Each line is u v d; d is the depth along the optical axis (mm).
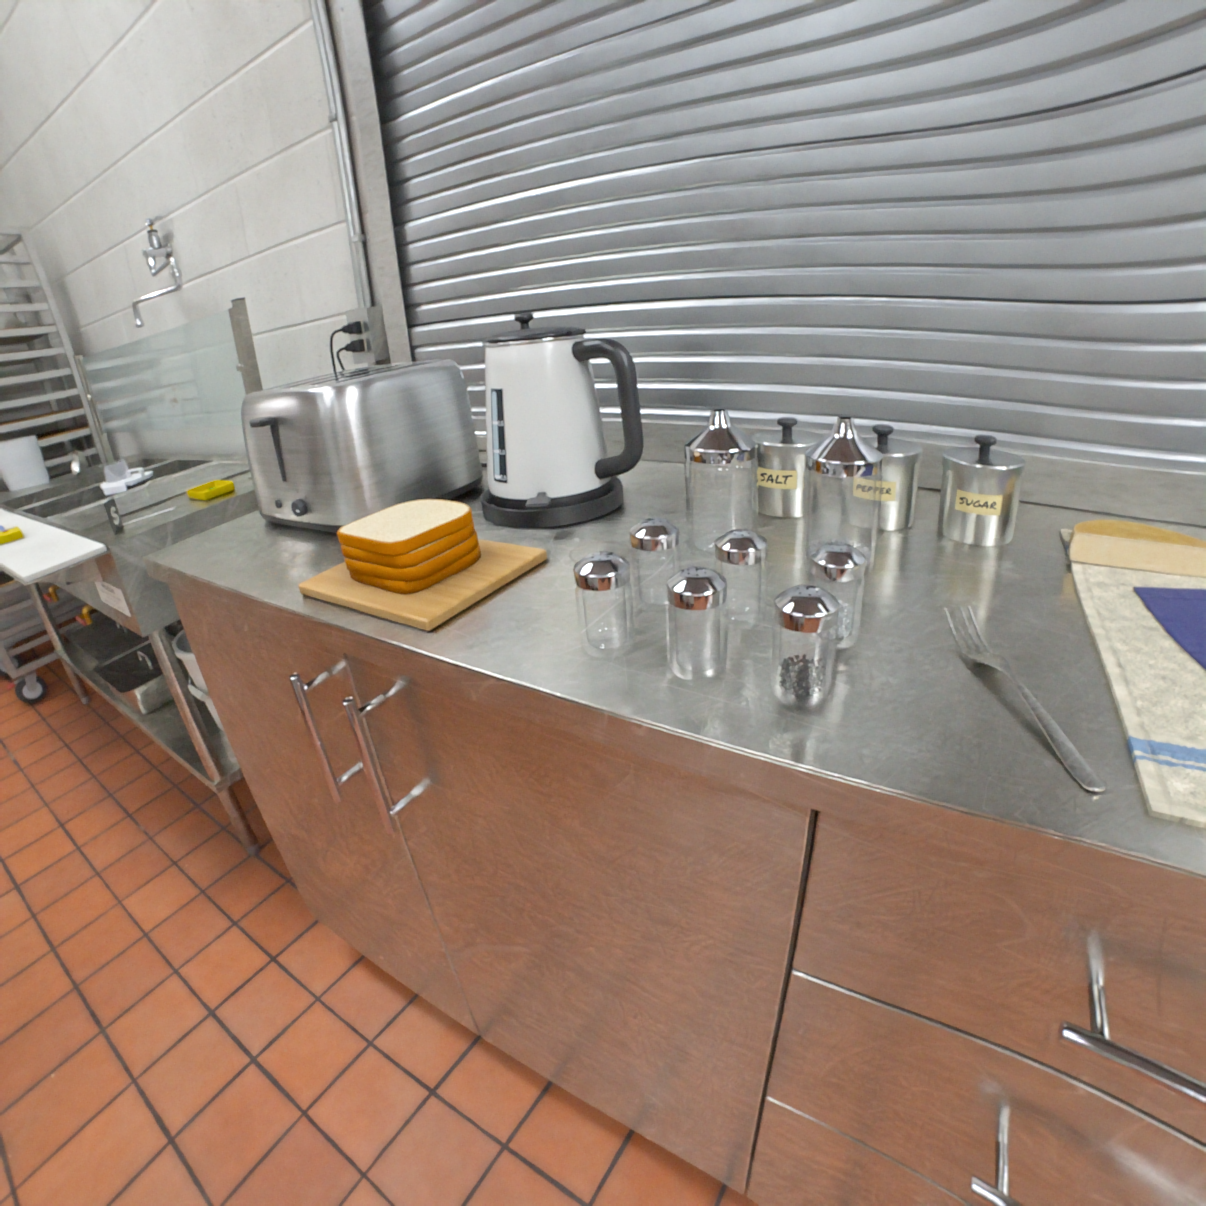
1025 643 443
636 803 480
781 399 866
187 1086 973
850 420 531
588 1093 820
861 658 450
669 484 881
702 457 593
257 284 1457
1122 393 624
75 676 2173
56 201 1901
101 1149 896
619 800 490
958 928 363
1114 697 369
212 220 1457
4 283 1938
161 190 1531
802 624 379
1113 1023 327
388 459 790
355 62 970
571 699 442
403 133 1012
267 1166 862
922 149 636
